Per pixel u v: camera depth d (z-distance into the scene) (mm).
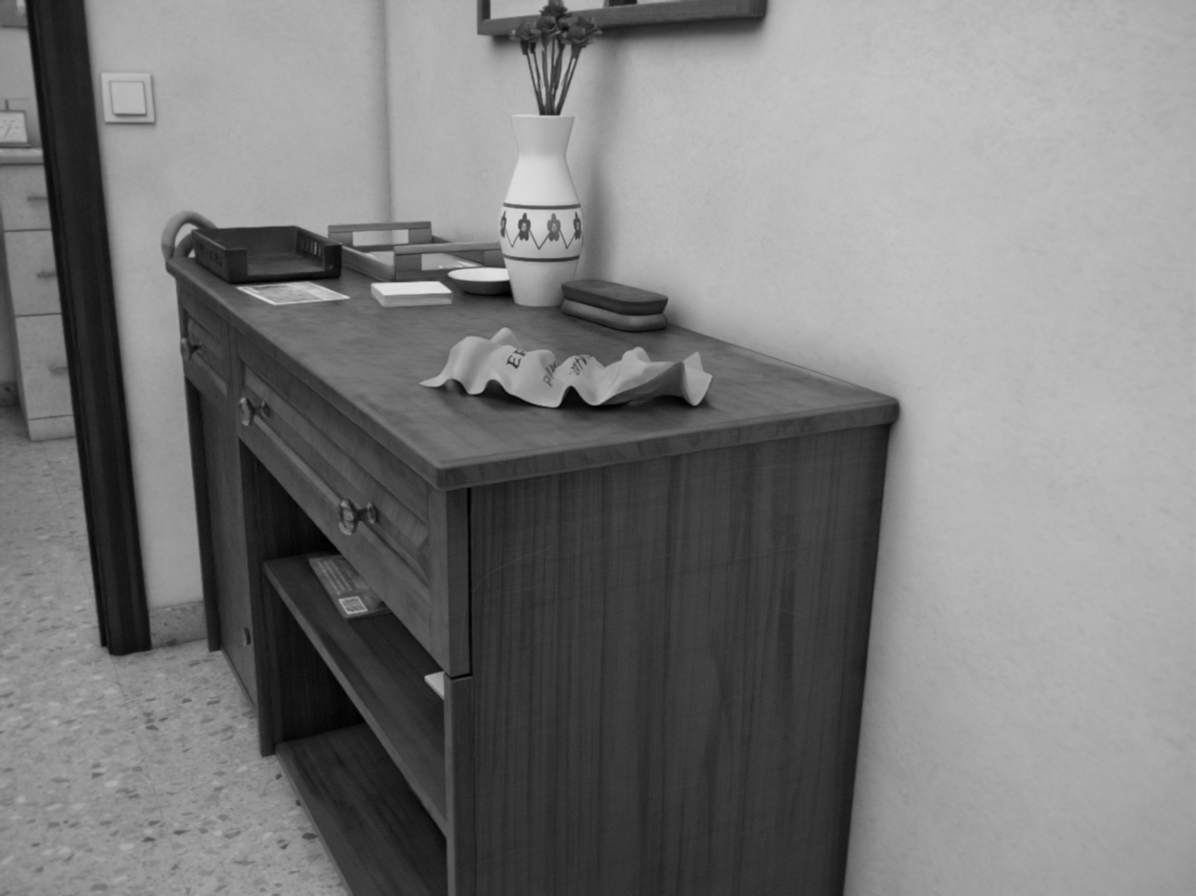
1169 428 861
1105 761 950
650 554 1019
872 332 1128
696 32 1319
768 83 1218
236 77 2092
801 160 1188
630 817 1092
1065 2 892
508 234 1495
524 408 1037
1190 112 815
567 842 1062
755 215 1267
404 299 1506
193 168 2098
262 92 2121
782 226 1228
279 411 1373
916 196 1054
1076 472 939
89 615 2428
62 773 1874
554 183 1478
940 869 1140
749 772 1154
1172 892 910
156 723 2026
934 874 1149
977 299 1007
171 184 2087
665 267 1439
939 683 1108
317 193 2218
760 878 1205
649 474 995
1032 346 961
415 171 2148
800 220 1201
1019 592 1007
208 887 1616
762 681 1129
